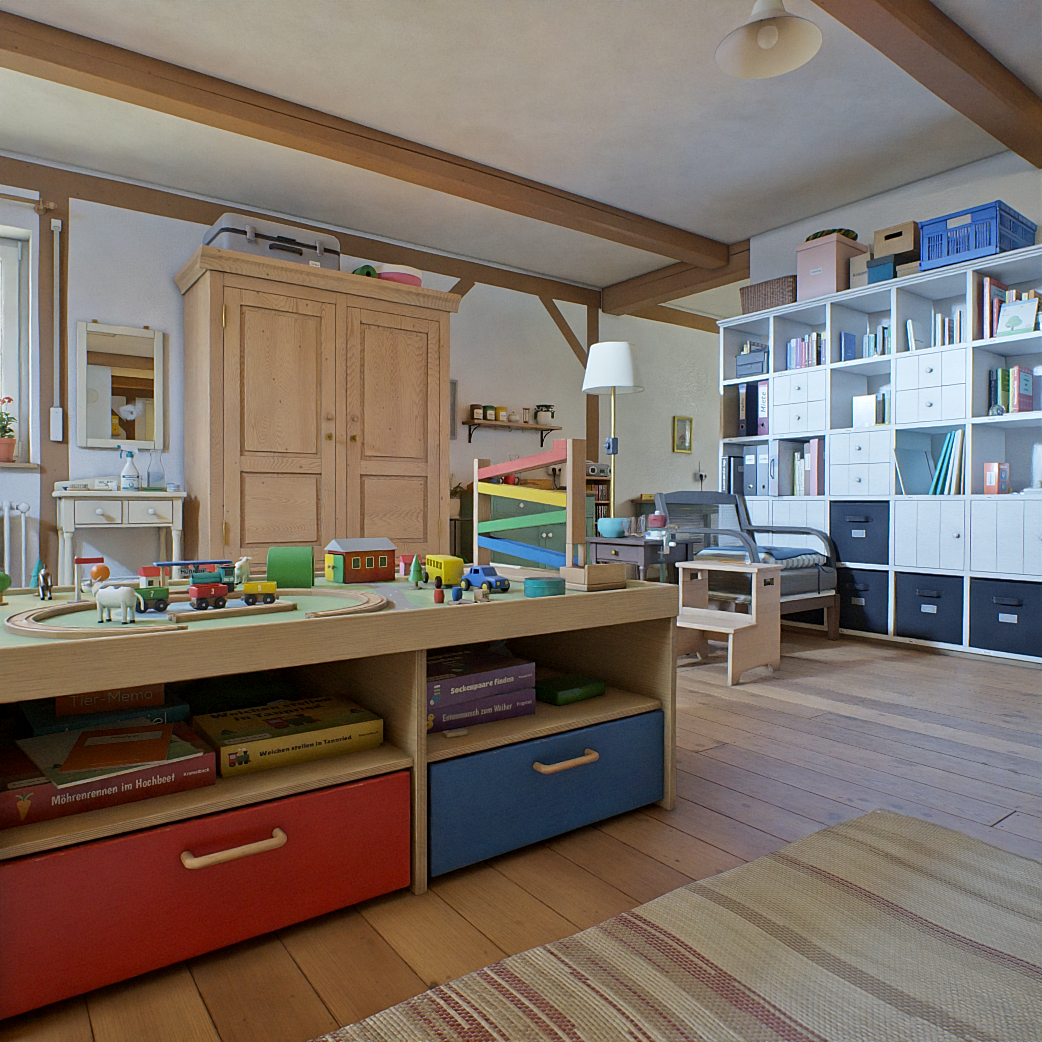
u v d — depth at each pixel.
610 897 1.349
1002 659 3.322
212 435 3.707
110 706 1.436
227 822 1.152
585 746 1.595
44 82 3.060
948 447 3.457
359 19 2.673
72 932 1.026
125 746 1.214
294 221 4.538
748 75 2.265
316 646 1.212
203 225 4.224
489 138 3.563
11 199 3.591
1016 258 3.235
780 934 1.220
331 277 4.021
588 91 3.148
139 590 1.348
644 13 2.637
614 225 4.391
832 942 1.197
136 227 4.018
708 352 6.866
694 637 3.387
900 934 1.217
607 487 5.883
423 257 5.075
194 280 3.887
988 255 3.310
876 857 1.483
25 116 3.331
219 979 1.107
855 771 1.985
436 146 3.644
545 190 4.080
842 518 3.918
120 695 1.445
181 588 1.599
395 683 1.412
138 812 1.105
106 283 3.937
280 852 1.202
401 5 2.597
